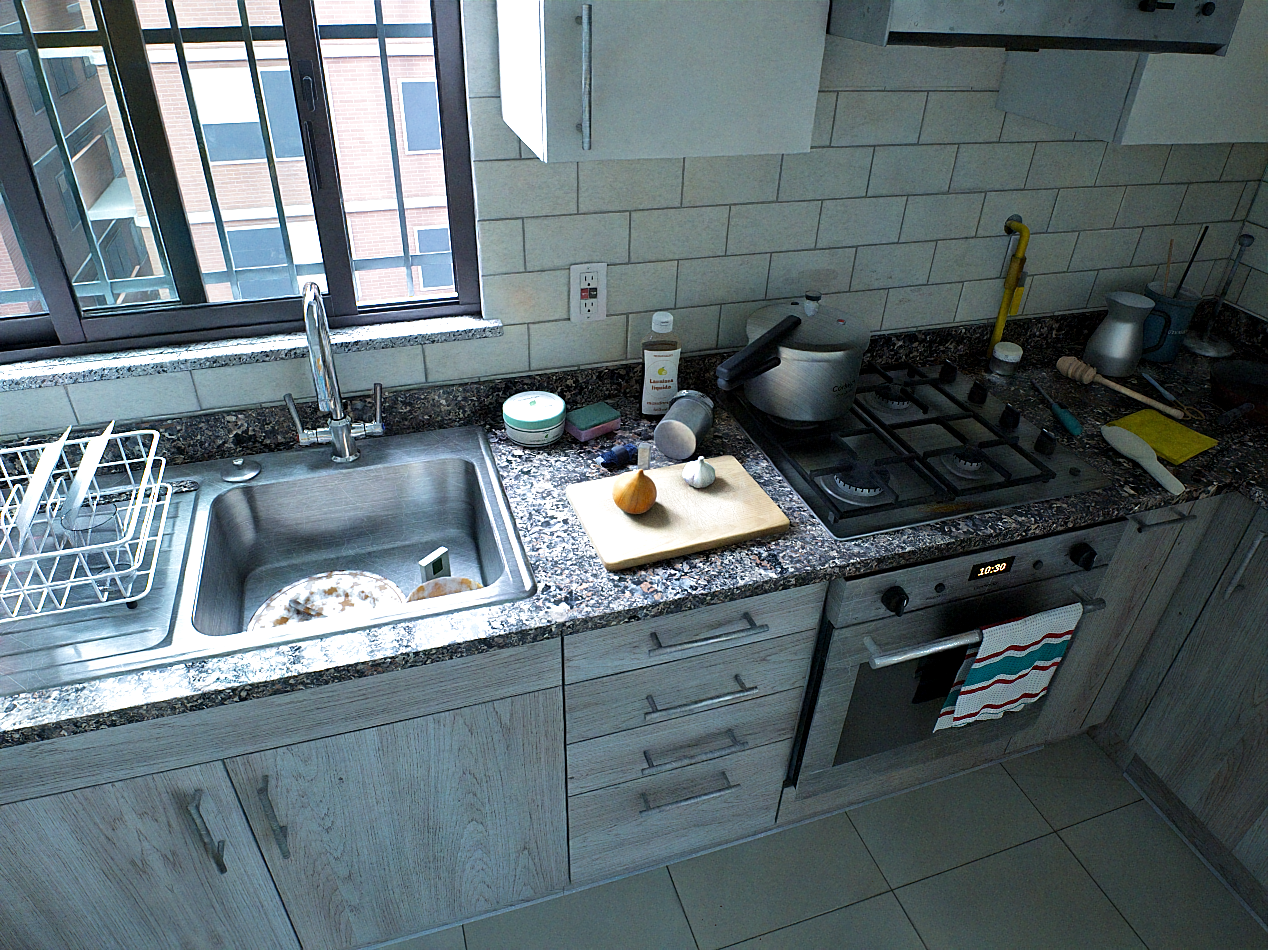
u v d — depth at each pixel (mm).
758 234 1621
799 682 1471
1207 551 1650
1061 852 1844
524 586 1200
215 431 1459
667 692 1367
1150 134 1370
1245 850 1649
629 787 1481
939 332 1873
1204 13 1109
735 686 1417
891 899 1744
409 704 1194
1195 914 1720
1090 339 1886
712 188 1538
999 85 1608
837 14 1078
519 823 1436
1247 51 1340
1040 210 1809
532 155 1402
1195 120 1384
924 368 1847
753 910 1717
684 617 1279
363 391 1538
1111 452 1578
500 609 1162
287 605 1368
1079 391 1793
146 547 1252
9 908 1164
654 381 1570
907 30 995
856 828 1887
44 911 1190
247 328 1434
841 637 1368
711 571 1246
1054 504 1423
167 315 1385
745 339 1746
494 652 1191
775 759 1585
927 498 1368
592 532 1287
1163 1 1083
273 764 1173
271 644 1085
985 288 1880
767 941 1663
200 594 1177
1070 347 1991
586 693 1303
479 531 1478
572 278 1533
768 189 1576
